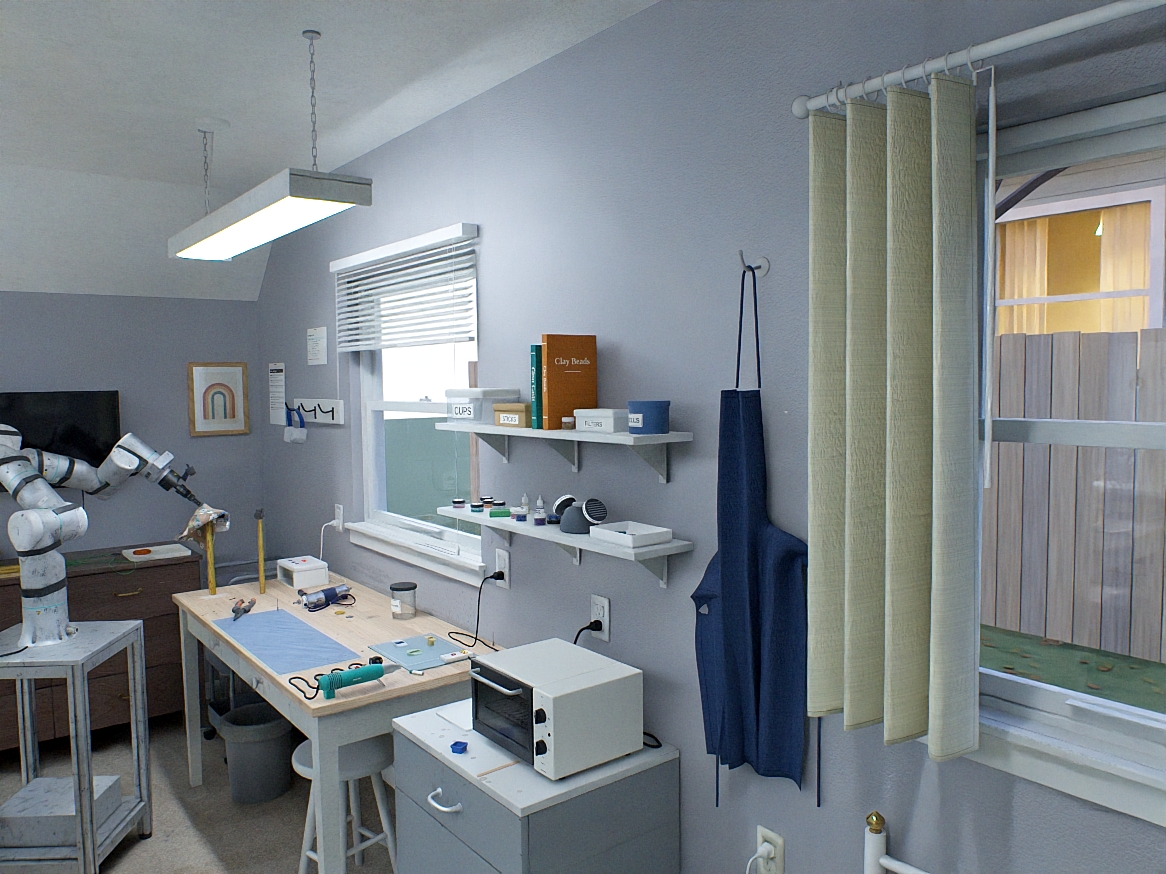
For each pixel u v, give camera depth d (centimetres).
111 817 281.8
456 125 272.1
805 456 171.3
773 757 177.5
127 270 390.3
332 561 372.7
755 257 178.9
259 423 439.9
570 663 204.5
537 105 237.2
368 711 228.2
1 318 370.2
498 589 265.6
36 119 276.9
